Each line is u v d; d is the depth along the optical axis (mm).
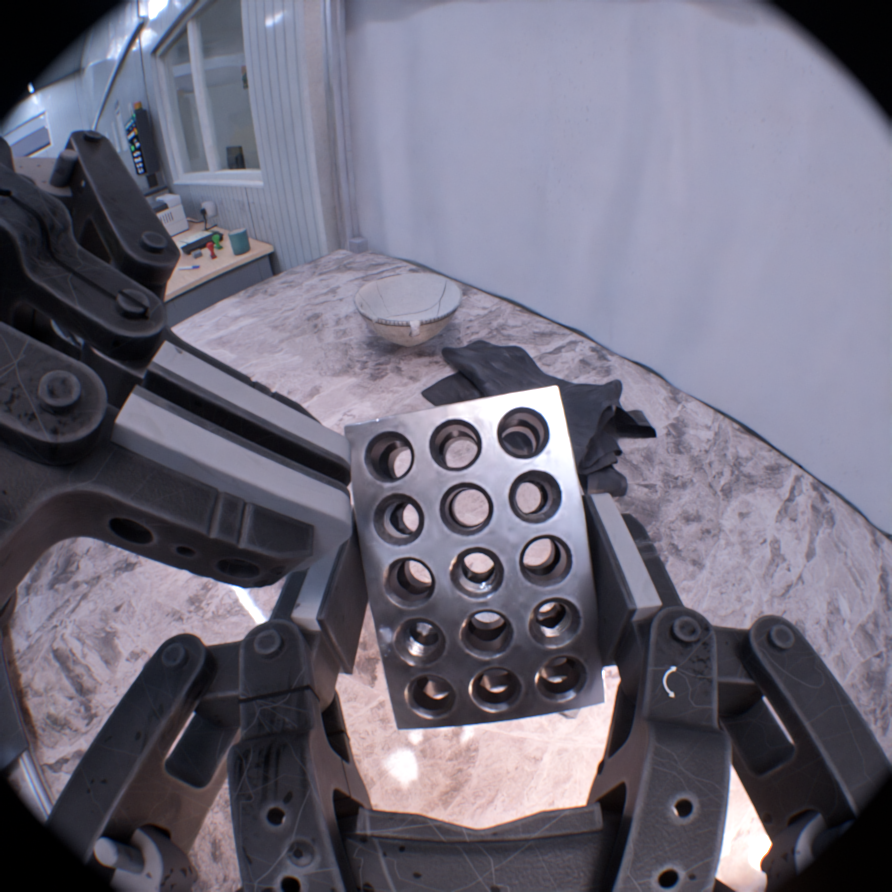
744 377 495
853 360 339
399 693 78
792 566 366
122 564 354
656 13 238
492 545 81
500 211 632
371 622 343
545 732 275
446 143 597
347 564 79
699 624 52
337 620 69
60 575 328
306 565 63
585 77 373
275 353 620
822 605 324
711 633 50
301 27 576
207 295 1250
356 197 852
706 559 383
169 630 314
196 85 1080
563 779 245
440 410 86
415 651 82
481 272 752
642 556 75
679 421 533
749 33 183
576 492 80
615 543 73
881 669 243
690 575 371
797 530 400
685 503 435
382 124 651
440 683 94
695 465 476
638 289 542
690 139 346
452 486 84
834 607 319
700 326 499
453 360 570
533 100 450
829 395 392
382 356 612
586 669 74
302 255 1245
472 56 441
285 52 663
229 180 1365
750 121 271
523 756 262
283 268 1405
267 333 664
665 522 418
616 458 448
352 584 81
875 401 333
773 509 425
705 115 310
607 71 349
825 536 390
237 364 602
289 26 588
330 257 906
